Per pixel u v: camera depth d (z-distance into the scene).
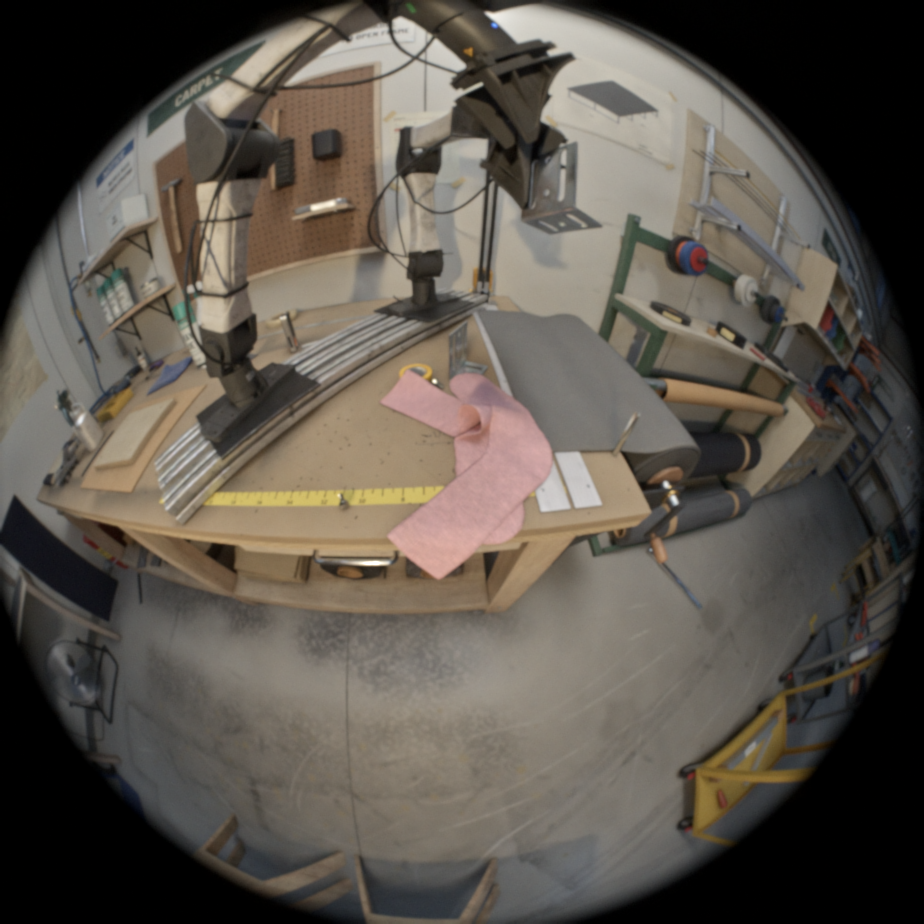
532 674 0.836
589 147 0.425
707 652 0.752
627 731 0.611
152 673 0.548
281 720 0.638
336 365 0.449
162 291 0.529
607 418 0.421
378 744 0.641
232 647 0.800
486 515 0.295
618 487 0.327
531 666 0.858
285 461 0.352
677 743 0.496
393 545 0.300
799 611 0.663
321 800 0.419
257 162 0.118
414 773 0.568
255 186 0.143
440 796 0.501
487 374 0.497
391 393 0.446
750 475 1.201
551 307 0.936
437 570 0.289
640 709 0.665
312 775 0.497
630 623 0.931
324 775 0.509
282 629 0.905
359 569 0.808
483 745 0.653
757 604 0.824
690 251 0.549
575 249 0.746
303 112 0.262
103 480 0.300
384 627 0.962
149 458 0.349
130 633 0.630
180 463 0.289
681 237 0.561
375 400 0.442
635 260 0.745
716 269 0.636
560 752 0.605
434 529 0.286
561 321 0.724
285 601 0.821
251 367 0.333
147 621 0.728
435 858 0.267
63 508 0.229
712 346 1.004
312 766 0.527
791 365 0.960
